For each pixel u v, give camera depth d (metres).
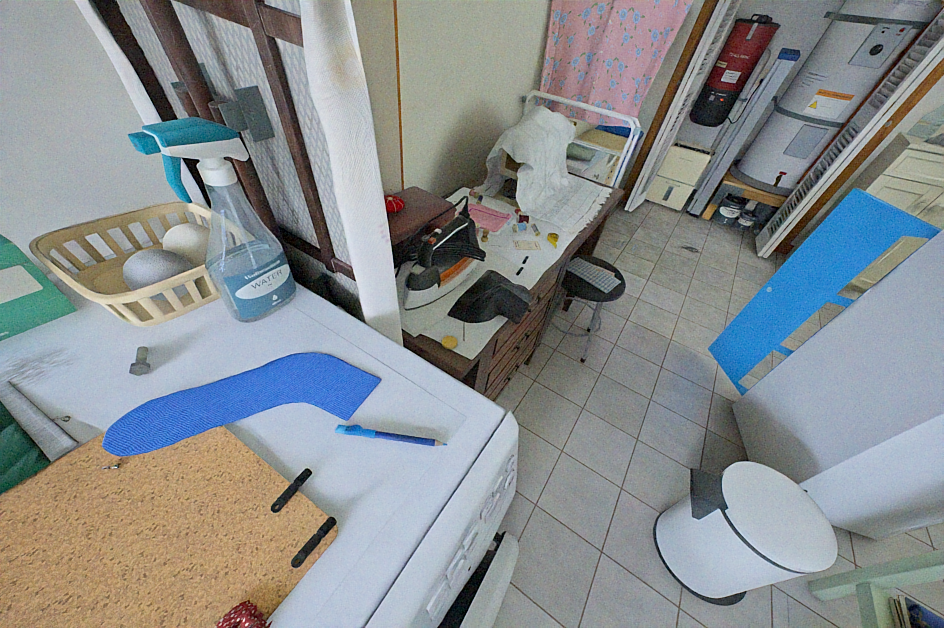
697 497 1.021
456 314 0.901
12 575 0.320
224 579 0.328
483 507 0.432
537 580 1.170
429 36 1.116
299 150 0.477
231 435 0.417
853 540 1.400
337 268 0.617
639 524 1.330
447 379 0.513
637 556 1.257
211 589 0.323
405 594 0.338
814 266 1.463
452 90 1.310
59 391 0.438
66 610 0.308
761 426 1.557
